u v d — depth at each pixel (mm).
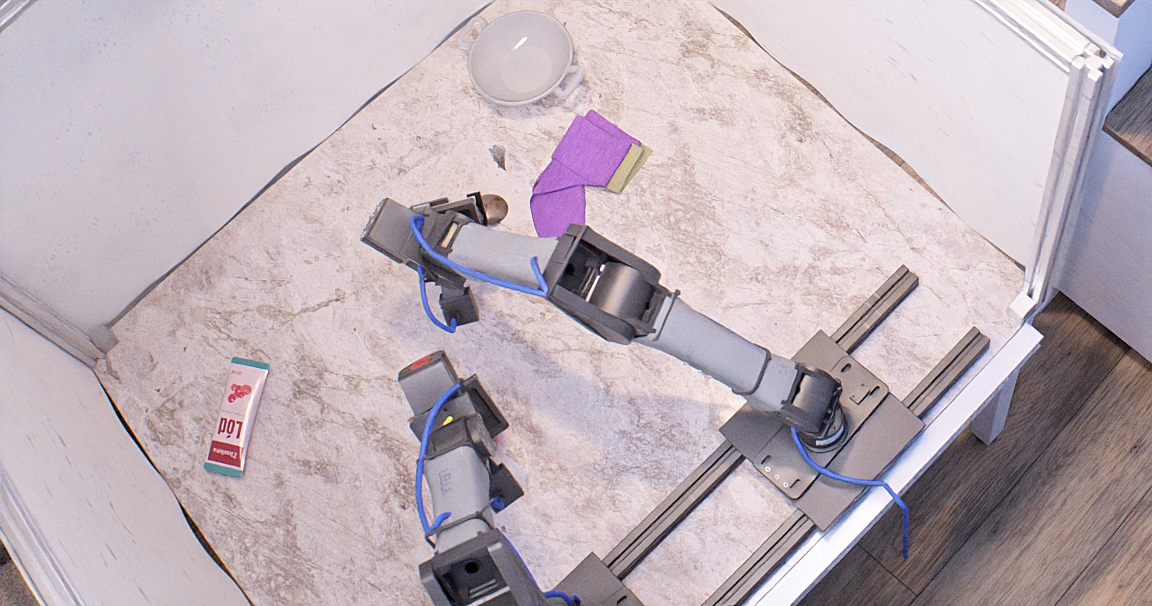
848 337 1710
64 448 1296
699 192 1845
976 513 2348
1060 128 1341
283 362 1684
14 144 1382
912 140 1799
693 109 1914
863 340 1732
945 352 1732
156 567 1288
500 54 1938
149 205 1639
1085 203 2130
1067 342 2527
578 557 1571
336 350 1699
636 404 1681
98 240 1593
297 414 1647
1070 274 2386
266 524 1563
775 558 1554
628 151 1858
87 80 1432
